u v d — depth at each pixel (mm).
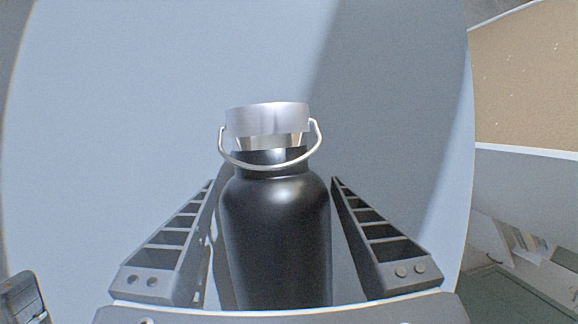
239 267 135
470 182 219
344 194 139
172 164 183
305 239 130
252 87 182
